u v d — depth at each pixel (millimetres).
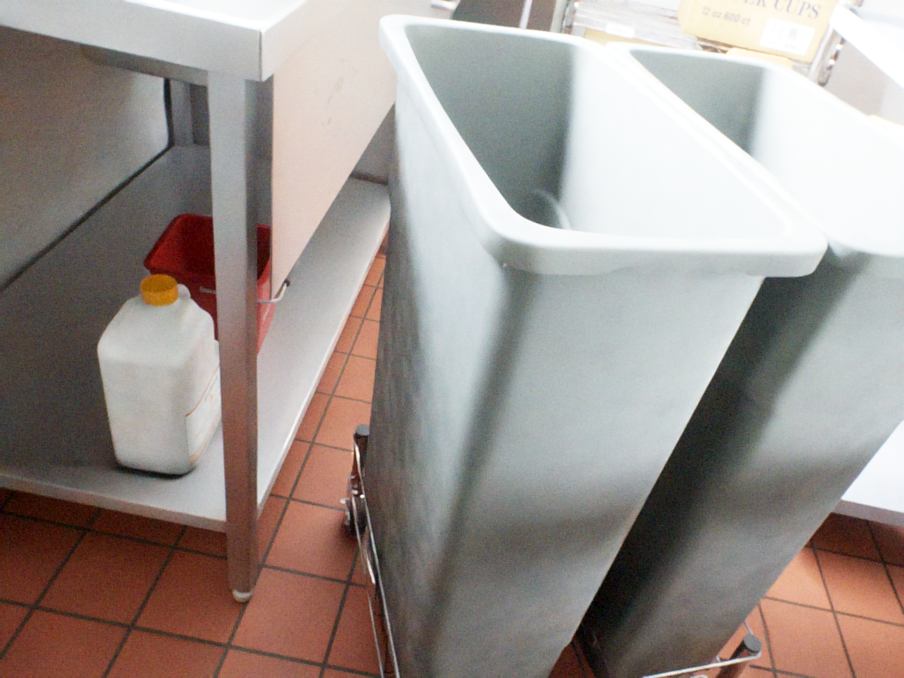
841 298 620
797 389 687
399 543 927
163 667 1085
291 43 723
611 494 715
